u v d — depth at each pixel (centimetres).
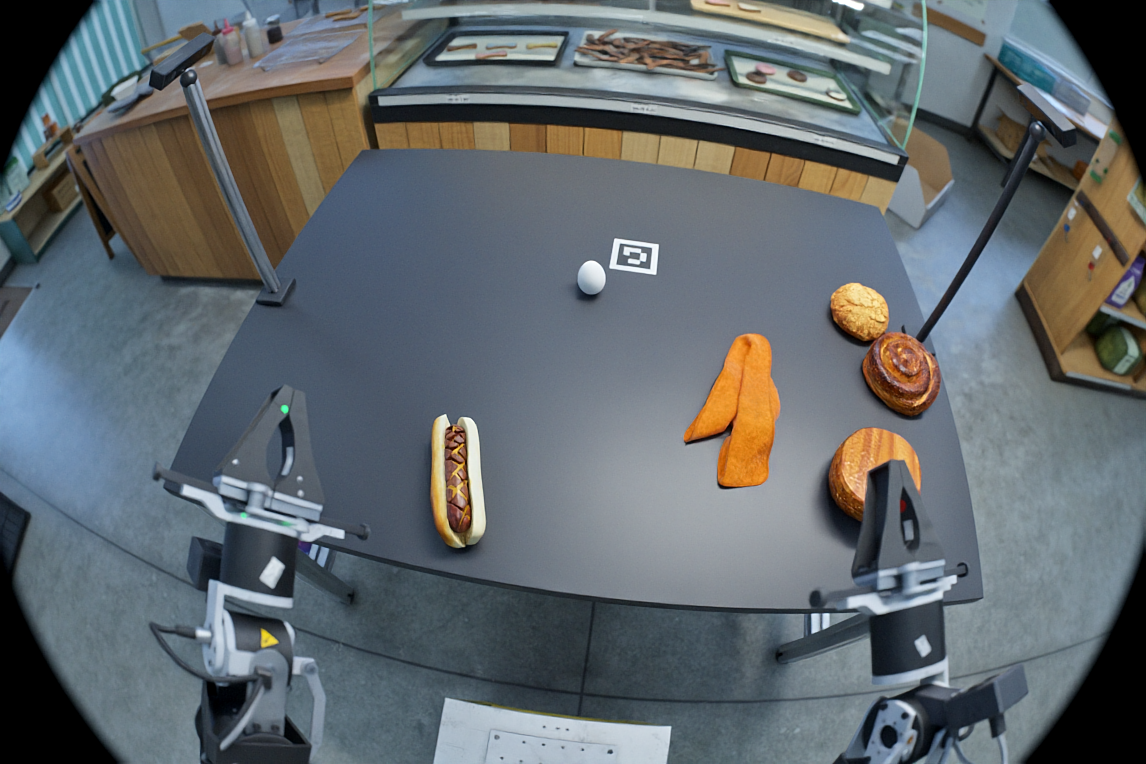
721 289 86.4
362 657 114.6
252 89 113.0
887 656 26.1
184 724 93.2
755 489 65.4
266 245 166.0
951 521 61.0
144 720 90.1
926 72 286.4
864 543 31.2
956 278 67.5
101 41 234.8
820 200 104.4
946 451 67.9
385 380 74.5
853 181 119.3
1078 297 150.6
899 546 29.1
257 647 26.5
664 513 63.6
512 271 87.9
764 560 59.6
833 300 82.4
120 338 175.6
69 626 100.8
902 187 219.6
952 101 297.0
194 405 157.3
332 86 113.1
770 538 61.3
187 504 135.1
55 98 210.9
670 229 95.4
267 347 77.9
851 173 117.5
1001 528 132.1
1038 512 133.8
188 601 116.5
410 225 95.4
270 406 33.7
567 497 64.8
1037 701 92.6
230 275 181.3
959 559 57.4
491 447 68.7
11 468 131.1
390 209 98.6
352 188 103.7
